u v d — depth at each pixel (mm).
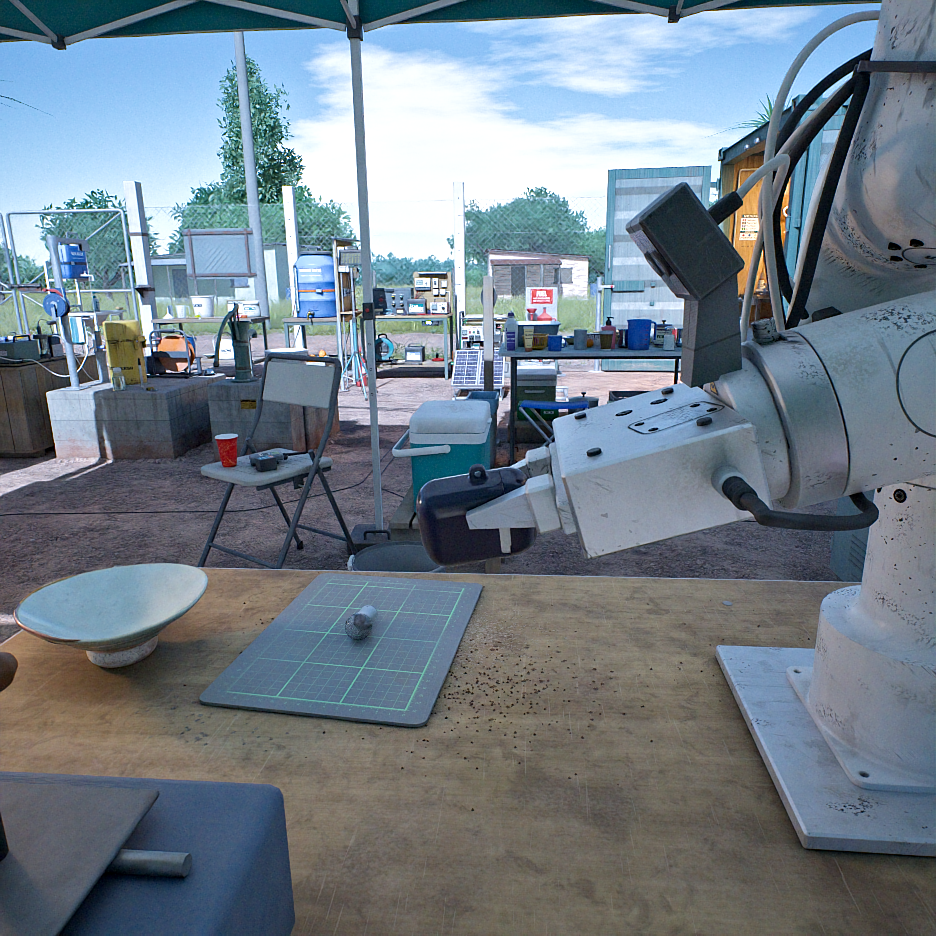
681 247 279
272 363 2741
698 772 446
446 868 376
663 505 273
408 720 497
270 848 295
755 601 678
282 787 437
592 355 3940
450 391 7197
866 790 412
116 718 509
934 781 411
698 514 273
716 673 556
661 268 294
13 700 533
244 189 45912
